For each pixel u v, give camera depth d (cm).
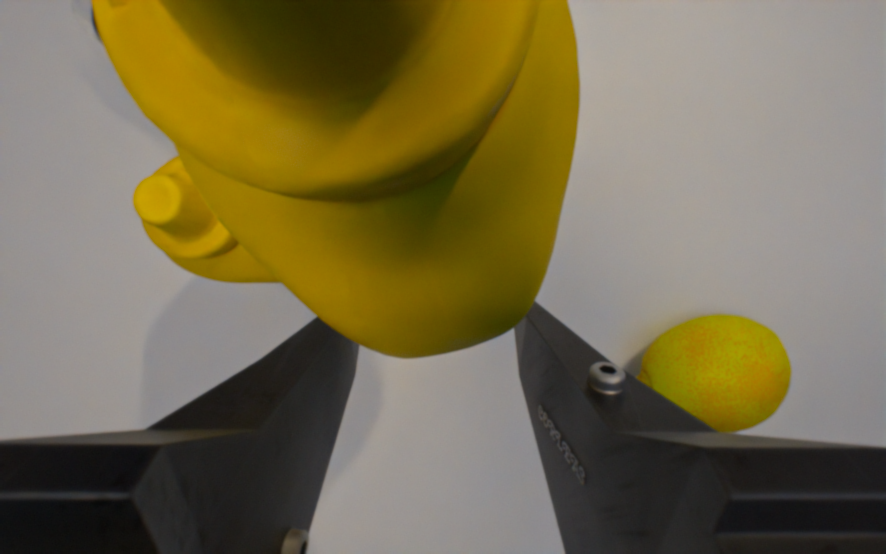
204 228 18.7
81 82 36.6
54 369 36.4
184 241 18.9
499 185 6.1
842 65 35.5
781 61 35.6
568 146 6.7
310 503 9.6
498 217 6.4
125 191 36.4
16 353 36.5
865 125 35.4
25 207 36.6
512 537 35.7
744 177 35.6
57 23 36.6
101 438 5.6
